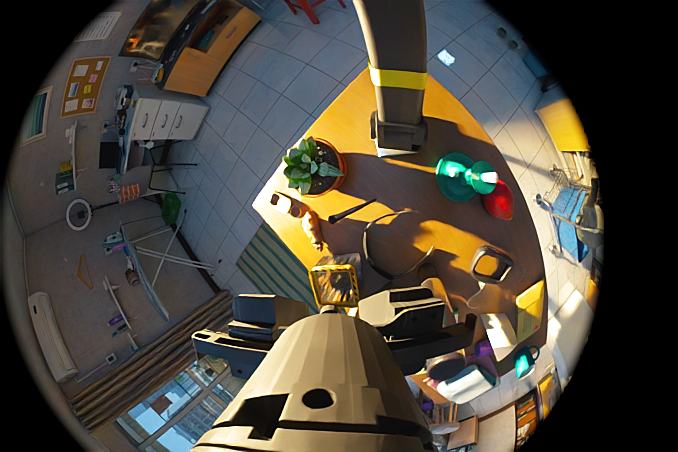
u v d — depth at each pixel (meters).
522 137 0.408
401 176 0.322
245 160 1.346
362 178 0.360
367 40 0.081
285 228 0.482
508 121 0.436
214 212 1.688
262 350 0.092
